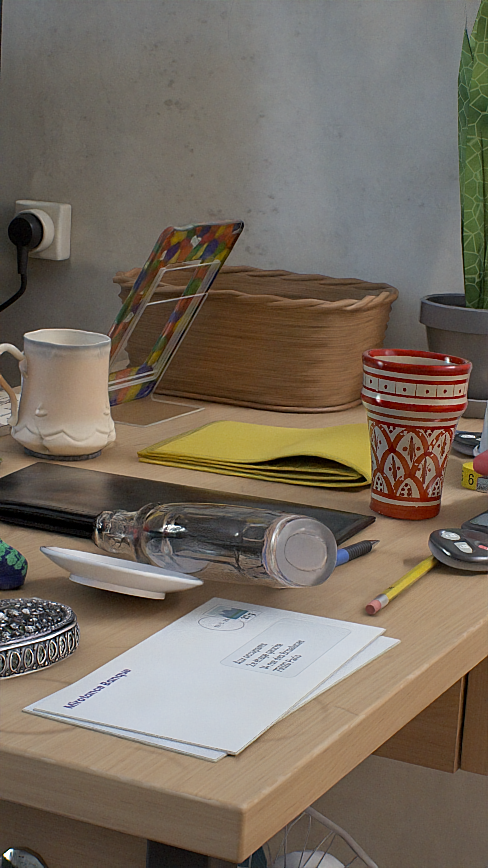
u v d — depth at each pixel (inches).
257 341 65.47
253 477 55.13
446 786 75.05
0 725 34.05
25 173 79.31
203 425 60.47
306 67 72.60
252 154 74.29
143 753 33.12
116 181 77.34
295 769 32.93
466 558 45.79
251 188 74.56
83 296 79.01
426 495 51.12
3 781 33.21
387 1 70.64
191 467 55.84
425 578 45.56
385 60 71.07
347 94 72.01
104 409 56.24
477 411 66.70
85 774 32.36
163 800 31.70
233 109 74.34
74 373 55.37
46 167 78.78
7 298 80.80
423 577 45.64
